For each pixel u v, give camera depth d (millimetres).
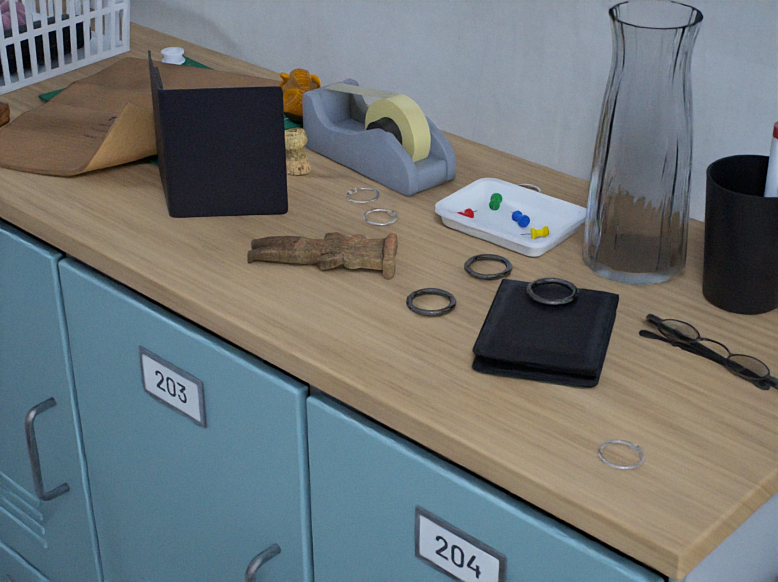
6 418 1372
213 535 1164
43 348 1256
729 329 995
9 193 1205
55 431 1304
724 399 917
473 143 1289
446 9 1258
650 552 799
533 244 1076
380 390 931
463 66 1270
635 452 867
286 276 1070
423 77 1311
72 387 1250
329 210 1169
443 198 1187
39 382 1288
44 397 1293
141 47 1529
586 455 865
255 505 1097
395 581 1000
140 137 1221
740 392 924
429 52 1293
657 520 809
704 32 1078
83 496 1314
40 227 1166
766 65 1050
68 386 1249
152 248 1112
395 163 1183
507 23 1214
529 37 1203
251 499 1098
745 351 969
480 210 1160
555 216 1142
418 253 1100
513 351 939
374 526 992
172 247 1114
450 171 1207
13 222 1197
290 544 1082
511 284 1019
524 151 1257
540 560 877
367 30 1340
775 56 1042
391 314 1018
